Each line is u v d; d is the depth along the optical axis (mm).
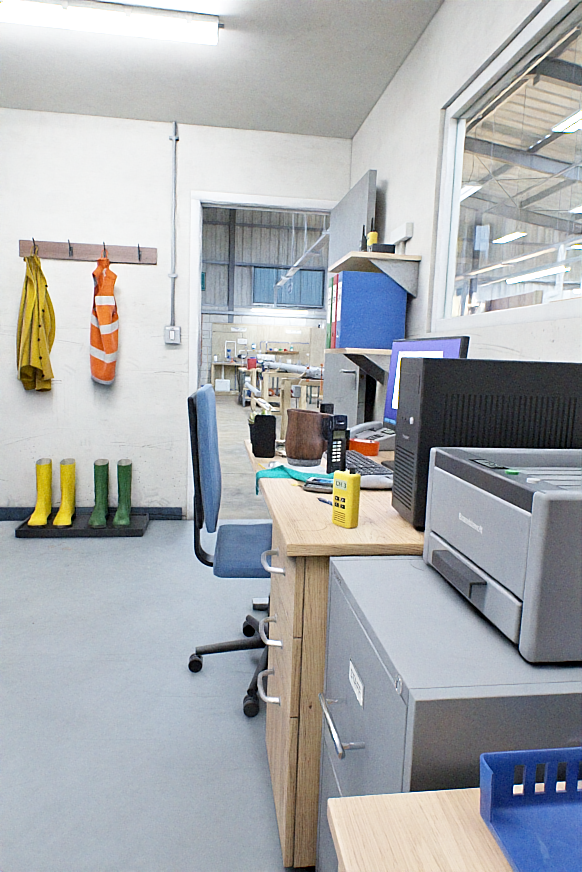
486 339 1849
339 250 3460
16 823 1343
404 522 1285
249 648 2018
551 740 678
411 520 1224
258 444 2038
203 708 1806
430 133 2354
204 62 2772
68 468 3548
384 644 770
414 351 1915
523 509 739
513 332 1686
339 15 2355
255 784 1493
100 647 2155
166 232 3595
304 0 2265
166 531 3588
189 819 1373
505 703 662
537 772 681
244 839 1322
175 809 1401
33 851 1270
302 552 1115
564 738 680
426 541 1056
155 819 1369
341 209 3425
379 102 3084
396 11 2315
